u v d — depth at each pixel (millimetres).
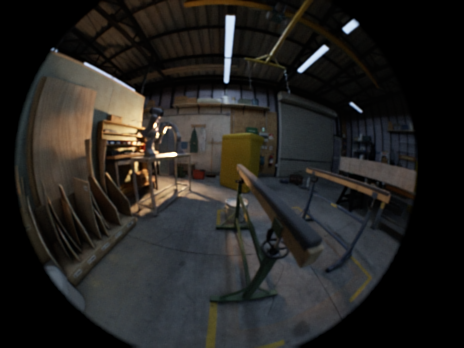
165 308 267
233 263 751
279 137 3731
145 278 471
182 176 3537
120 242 747
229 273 644
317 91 2713
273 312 223
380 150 1282
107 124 1265
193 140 3827
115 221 845
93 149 1050
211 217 1515
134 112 1905
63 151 478
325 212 1298
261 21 970
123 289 282
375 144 1561
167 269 624
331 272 323
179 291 439
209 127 3802
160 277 527
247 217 742
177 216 1471
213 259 800
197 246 956
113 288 240
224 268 698
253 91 3622
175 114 3776
